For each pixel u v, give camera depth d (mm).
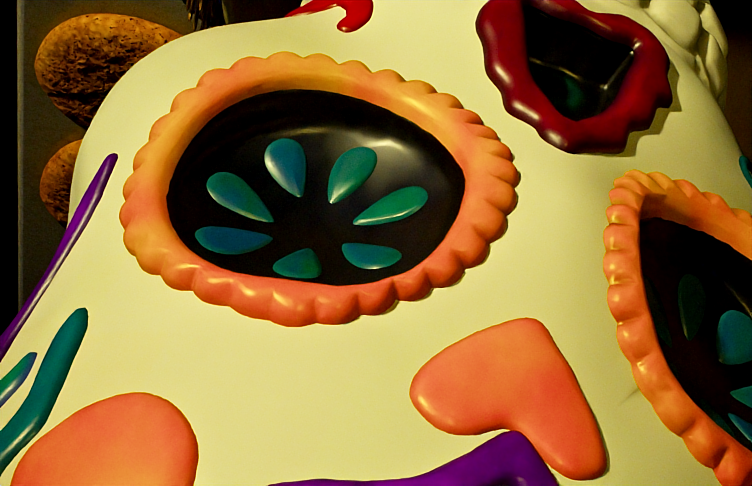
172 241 97
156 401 89
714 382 109
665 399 95
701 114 119
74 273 103
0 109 1797
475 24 115
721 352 111
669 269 111
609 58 120
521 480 87
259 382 89
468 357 91
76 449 88
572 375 93
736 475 96
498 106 109
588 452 90
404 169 108
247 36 113
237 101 107
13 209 1654
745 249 112
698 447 95
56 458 88
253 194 106
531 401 91
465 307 94
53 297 103
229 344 92
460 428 88
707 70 132
